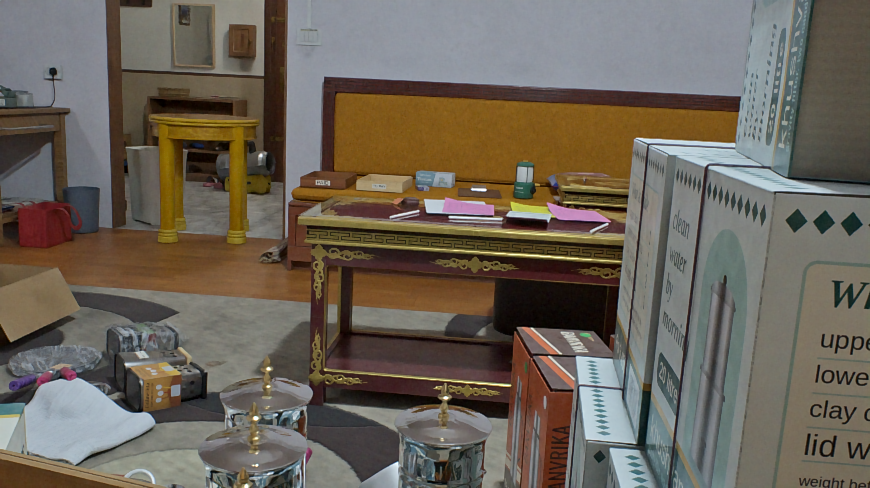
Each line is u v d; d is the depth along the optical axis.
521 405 1.772
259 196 6.927
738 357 0.549
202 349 2.947
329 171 4.888
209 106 7.858
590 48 4.673
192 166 7.736
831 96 0.562
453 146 4.756
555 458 1.542
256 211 6.131
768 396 0.524
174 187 4.798
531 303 2.895
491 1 4.682
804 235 0.502
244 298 3.658
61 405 2.250
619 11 4.617
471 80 4.781
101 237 4.891
